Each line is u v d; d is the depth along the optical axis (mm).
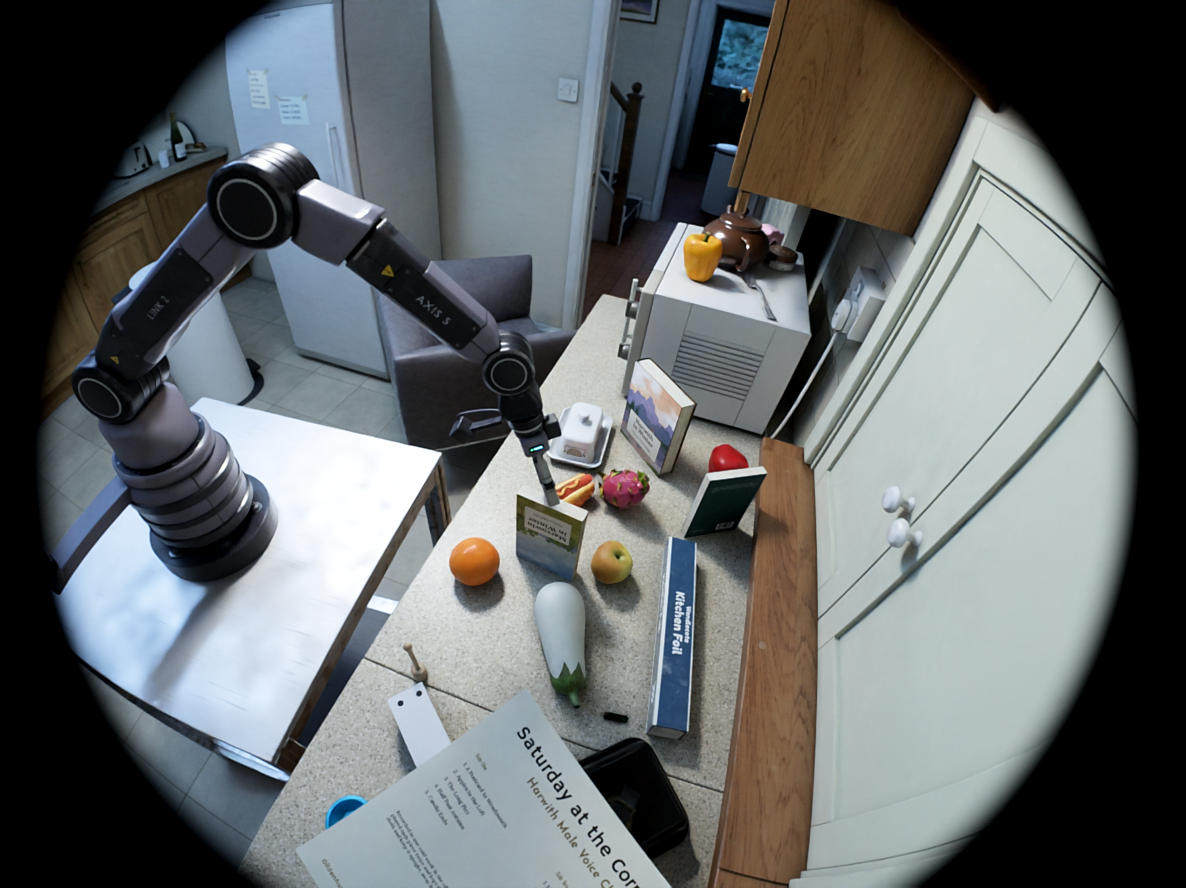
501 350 506
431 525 1088
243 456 897
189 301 439
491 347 503
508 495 910
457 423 592
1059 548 314
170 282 423
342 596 726
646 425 969
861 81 618
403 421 1654
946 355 569
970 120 583
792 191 754
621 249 4107
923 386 610
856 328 813
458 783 477
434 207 2360
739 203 793
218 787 1166
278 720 587
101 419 526
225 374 2122
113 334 451
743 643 696
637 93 3325
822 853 457
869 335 790
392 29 1632
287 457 909
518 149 2126
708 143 6322
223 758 1226
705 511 835
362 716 611
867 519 666
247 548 724
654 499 943
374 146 1806
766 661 656
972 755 326
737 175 766
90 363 476
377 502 861
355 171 1760
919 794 367
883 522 601
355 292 2134
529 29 1773
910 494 555
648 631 748
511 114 2028
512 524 864
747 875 470
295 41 1431
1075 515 306
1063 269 362
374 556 783
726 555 867
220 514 678
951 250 598
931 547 480
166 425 580
